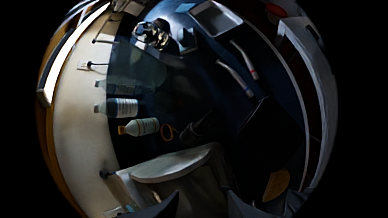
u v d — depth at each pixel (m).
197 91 0.262
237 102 0.204
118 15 0.558
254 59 0.173
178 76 0.298
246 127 0.152
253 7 0.602
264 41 0.148
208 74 0.243
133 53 0.461
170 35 0.324
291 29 0.077
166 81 0.327
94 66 0.323
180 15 0.297
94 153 0.220
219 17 0.206
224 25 0.203
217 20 0.212
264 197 0.112
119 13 0.578
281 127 0.111
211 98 0.240
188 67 0.277
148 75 0.392
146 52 0.416
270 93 0.158
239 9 0.752
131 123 0.264
